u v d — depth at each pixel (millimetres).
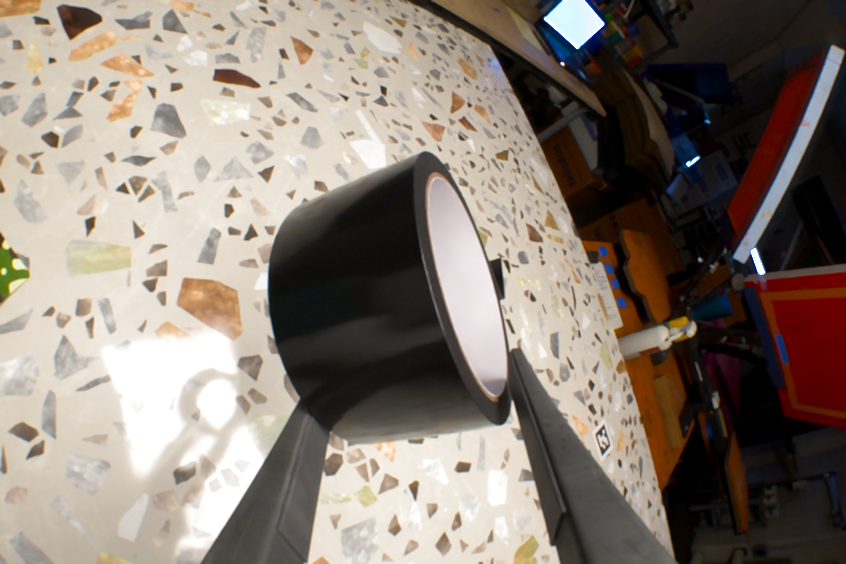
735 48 2768
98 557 162
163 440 231
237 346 300
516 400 115
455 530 362
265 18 462
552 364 594
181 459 234
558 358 612
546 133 1781
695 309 1266
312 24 525
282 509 74
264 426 288
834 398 672
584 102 1569
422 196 98
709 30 2493
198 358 273
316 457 100
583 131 2379
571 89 1400
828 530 1545
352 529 297
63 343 203
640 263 1245
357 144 490
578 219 2795
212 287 303
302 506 83
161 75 328
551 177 887
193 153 330
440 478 379
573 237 836
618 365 762
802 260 2193
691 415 1207
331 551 276
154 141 304
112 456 201
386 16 688
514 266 624
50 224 219
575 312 710
